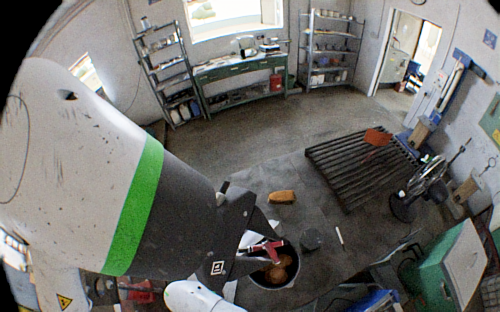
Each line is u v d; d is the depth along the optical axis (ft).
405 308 3.478
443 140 5.721
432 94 5.225
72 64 2.292
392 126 7.920
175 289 1.331
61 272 0.212
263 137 7.392
